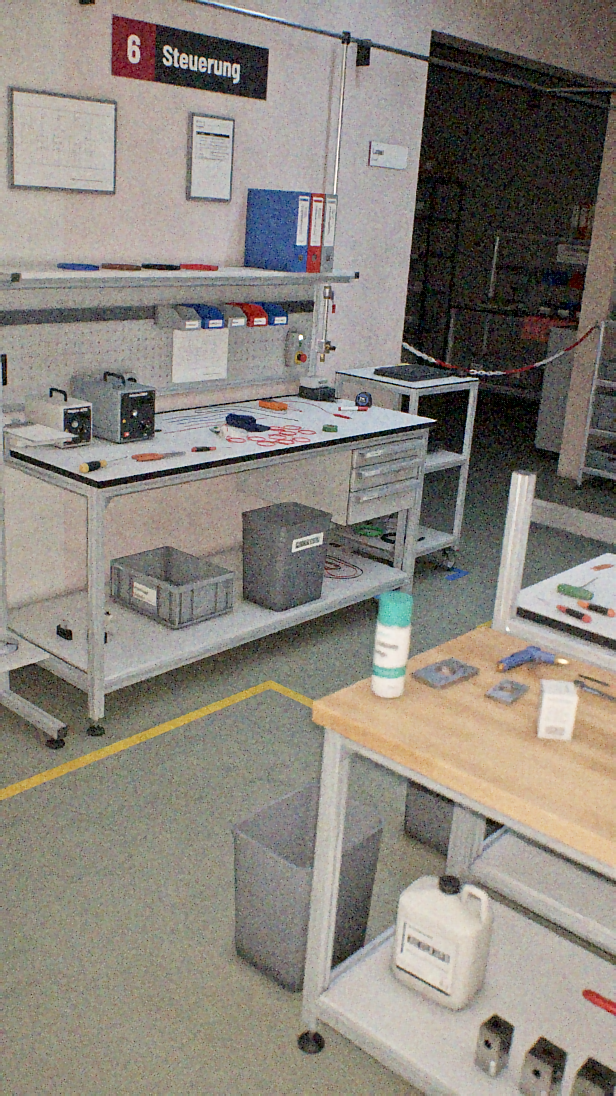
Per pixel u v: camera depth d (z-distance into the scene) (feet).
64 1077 6.979
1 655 10.672
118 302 12.887
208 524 15.282
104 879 9.057
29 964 7.988
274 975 7.983
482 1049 6.601
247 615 13.333
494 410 32.268
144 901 8.814
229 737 11.616
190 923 8.589
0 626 11.445
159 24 12.366
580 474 23.365
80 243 12.368
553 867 8.474
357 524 17.466
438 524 20.086
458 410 31.823
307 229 13.813
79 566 13.667
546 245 33.142
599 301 23.082
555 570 17.945
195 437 12.567
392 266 16.909
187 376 14.048
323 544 13.768
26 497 12.753
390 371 15.898
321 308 15.888
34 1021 7.437
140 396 11.974
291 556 13.333
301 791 8.513
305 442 12.725
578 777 5.833
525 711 6.573
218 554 15.514
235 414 13.446
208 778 10.765
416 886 7.300
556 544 19.389
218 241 13.983
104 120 12.111
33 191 11.716
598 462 23.111
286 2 13.751
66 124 11.752
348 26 14.728
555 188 32.553
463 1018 7.062
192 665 13.322
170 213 13.253
